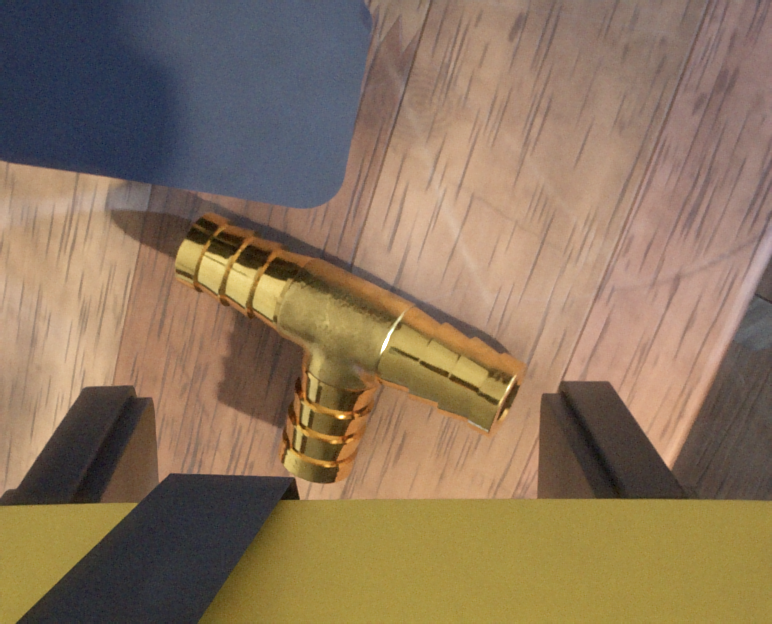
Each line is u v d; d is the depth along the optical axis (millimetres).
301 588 63
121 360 280
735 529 69
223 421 275
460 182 224
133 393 147
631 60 198
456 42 211
